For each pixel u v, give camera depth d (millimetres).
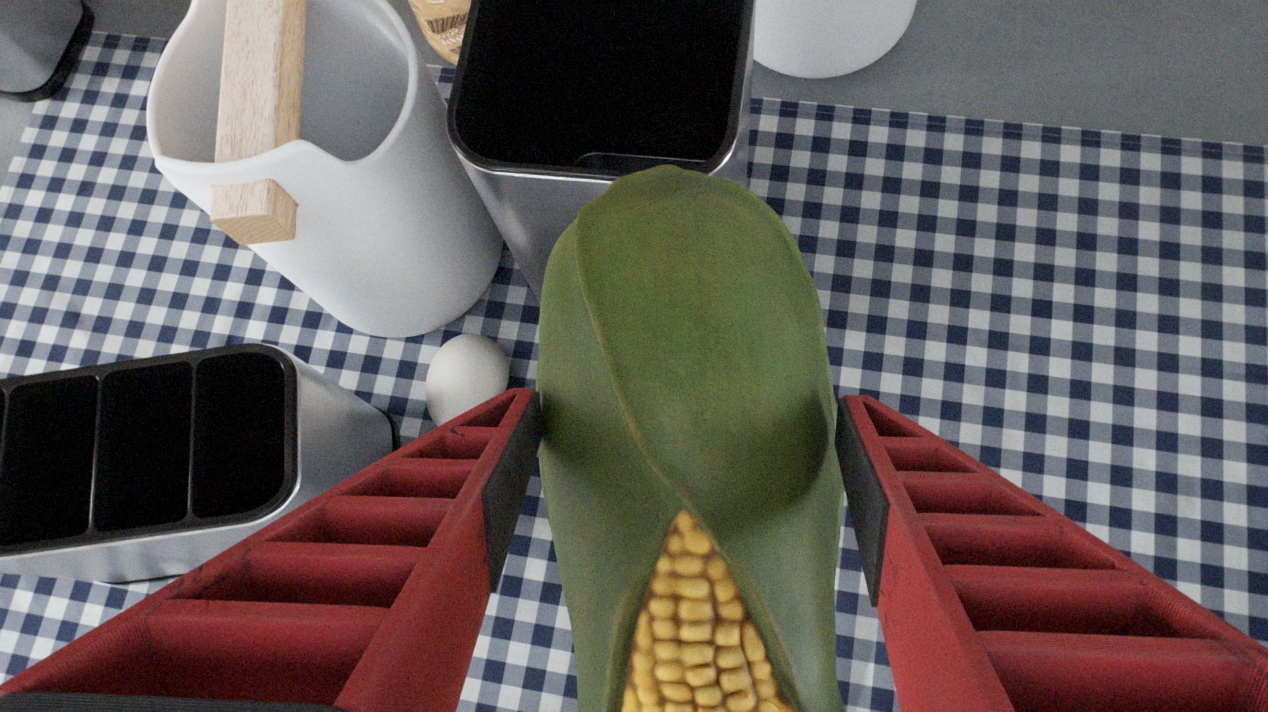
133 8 620
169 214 569
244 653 102
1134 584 106
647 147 514
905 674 116
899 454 146
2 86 588
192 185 344
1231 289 490
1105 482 467
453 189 432
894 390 492
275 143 345
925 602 107
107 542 377
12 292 563
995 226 514
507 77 402
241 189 338
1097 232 507
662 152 517
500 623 476
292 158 332
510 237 400
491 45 376
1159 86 530
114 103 597
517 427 155
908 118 539
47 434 419
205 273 554
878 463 138
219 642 101
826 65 526
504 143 408
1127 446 471
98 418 391
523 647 471
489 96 381
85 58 611
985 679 88
